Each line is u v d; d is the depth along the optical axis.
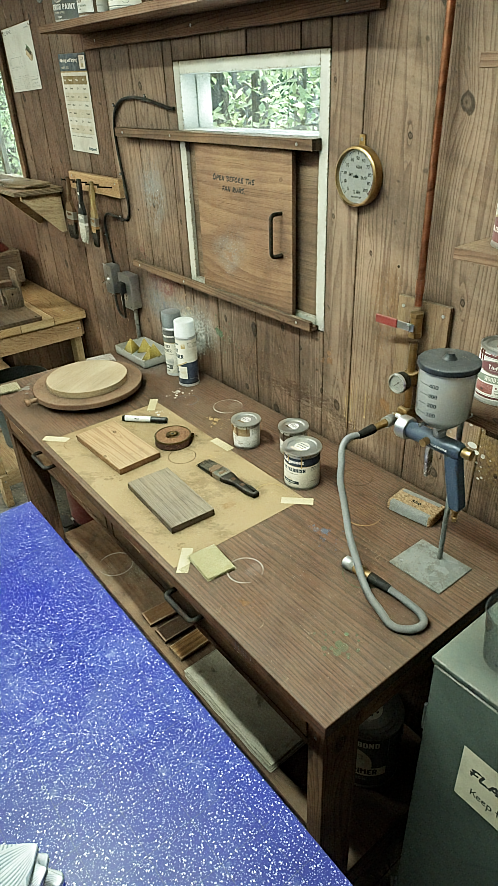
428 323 1.248
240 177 1.545
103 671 1.045
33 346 2.631
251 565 1.222
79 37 1.952
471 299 1.164
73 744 0.931
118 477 1.514
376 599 1.098
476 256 0.939
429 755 1.069
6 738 0.944
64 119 2.231
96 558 2.247
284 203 1.452
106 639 1.106
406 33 1.083
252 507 1.388
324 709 0.937
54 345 3.219
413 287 1.261
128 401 1.879
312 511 1.367
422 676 1.698
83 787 0.874
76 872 0.780
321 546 1.264
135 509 1.397
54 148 2.382
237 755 0.907
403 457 1.460
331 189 1.344
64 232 2.592
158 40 1.641
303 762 1.549
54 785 0.878
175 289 2.027
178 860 0.787
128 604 2.042
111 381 1.867
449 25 0.984
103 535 2.361
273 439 1.648
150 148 1.852
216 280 1.790
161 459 1.580
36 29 2.160
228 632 1.077
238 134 1.485
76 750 0.923
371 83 1.173
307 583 1.172
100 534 2.367
